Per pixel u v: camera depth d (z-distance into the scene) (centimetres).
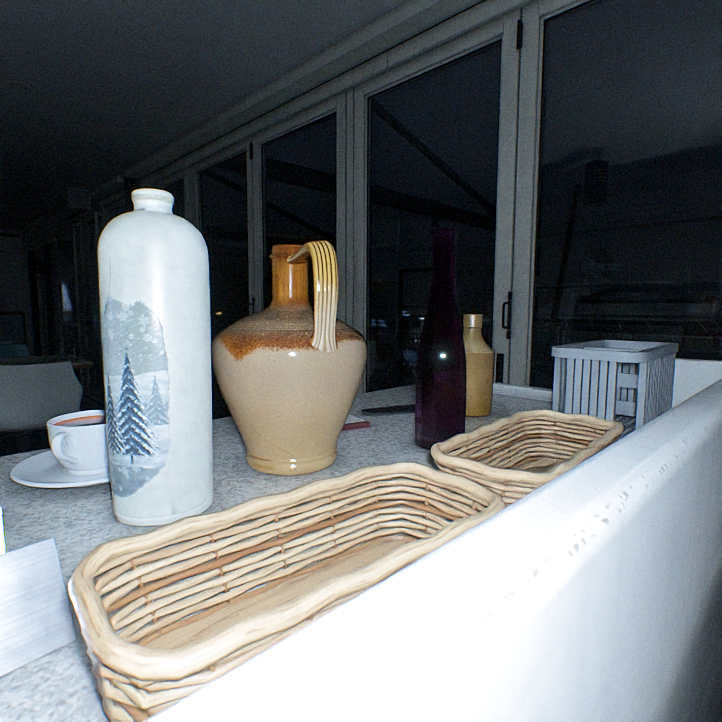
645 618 24.1
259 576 29.1
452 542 16.6
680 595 30.4
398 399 93.4
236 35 199.6
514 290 168.2
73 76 235.3
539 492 21.1
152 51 212.2
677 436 30.3
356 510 34.8
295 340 45.9
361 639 11.5
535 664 14.4
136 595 24.5
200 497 40.9
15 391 225.7
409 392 101.2
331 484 33.0
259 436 49.5
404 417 78.1
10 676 22.9
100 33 198.1
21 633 23.9
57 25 192.3
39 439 367.4
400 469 36.5
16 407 227.3
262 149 279.0
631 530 20.9
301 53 213.8
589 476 22.8
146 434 37.7
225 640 17.1
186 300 38.3
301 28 194.5
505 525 17.6
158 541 25.3
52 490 46.2
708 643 41.9
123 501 38.8
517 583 14.3
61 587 25.8
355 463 54.9
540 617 14.4
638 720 24.8
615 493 21.1
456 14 173.8
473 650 12.0
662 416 36.1
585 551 17.2
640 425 58.0
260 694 9.9
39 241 619.3
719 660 49.1
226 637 17.2
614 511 19.9
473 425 72.9
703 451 32.3
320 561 32.4
